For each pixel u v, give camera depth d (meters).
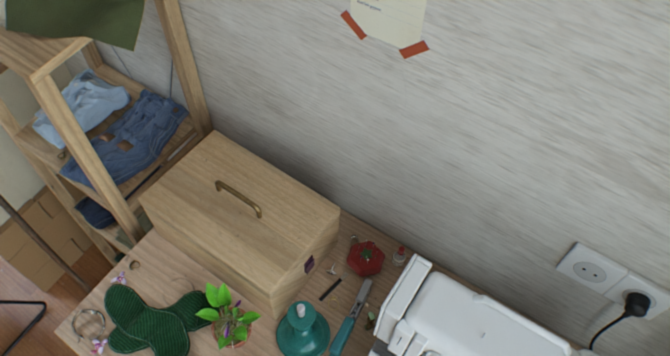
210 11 0.854
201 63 0.999
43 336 1.652
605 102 0.549
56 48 0.722
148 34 1.038
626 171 0.598
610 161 0.602
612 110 0.551
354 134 0.871
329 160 0.984
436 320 0.685
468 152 0.738
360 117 0.826
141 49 1.106
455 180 0.803
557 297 0.874
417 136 0.778
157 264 1.016
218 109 1.101
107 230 1.389
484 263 0.931
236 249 0.877
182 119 1.155
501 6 0.540
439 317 0.688
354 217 1.087
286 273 0.856
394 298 0.701
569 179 0.663
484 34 0.578
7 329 1.658
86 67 1.380
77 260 1.816
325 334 0.934
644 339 0.813
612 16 0.475
